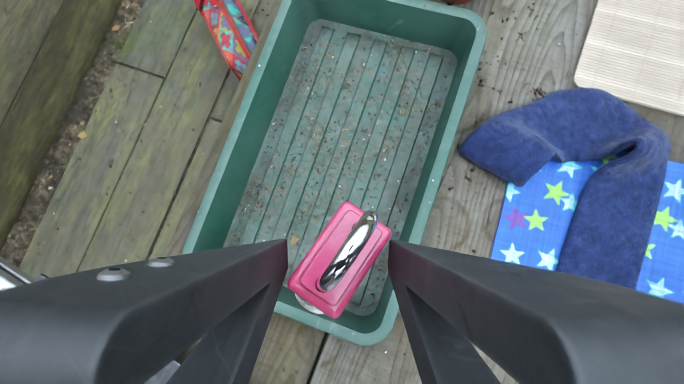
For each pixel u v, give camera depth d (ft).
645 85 1.390
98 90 4.797
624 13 1.444
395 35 1.547
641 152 1.207
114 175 4.558
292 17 1.486
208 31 4.722
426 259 0.256
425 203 1.253
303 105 1.547
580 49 1.456
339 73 1.550
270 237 1.480
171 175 4.457
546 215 1.364
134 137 4.610
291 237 1.470
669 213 1.315
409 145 1.463
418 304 0.297
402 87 1.514
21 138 4.336
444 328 0.278
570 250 1.313
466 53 1.393
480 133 1.367
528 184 1.390
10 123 4.167
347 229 0.337
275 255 0.327
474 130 1.447
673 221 1.309
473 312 0.186
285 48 1.504
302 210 1.482
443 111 1.446
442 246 1.398
